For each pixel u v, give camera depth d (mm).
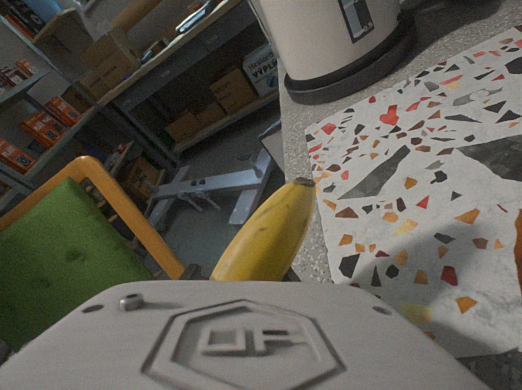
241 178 1571
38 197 815
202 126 2471
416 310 147
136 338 55
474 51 253
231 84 2145
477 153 186
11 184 1398
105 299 77
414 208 185
